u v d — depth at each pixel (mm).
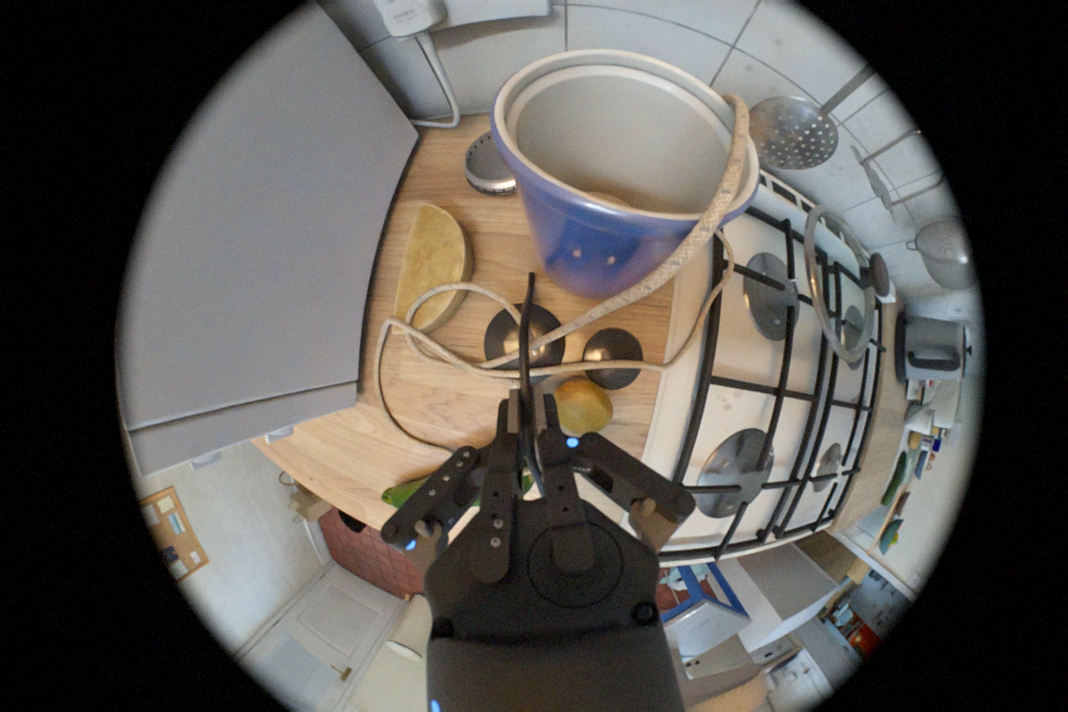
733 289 242
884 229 114
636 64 66
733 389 250
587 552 61
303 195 106
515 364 214
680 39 74
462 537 73
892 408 208
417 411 245
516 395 142
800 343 241
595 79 81
